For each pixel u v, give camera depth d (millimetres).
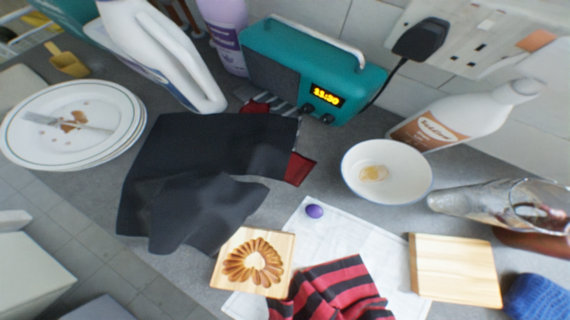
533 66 174
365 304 280
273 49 296
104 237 1164
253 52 318
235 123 415
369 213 349
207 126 415
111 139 368
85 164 355
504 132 327
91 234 1171
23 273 925
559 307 269
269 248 317
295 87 336
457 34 214
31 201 1246
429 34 212
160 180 334
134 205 357
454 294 287
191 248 332
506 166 378
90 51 501
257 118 408
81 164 345
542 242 268
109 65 483
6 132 372
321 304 264
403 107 397
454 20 201
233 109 432
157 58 246
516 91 194
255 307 300
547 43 161
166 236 274
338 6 284
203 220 289
